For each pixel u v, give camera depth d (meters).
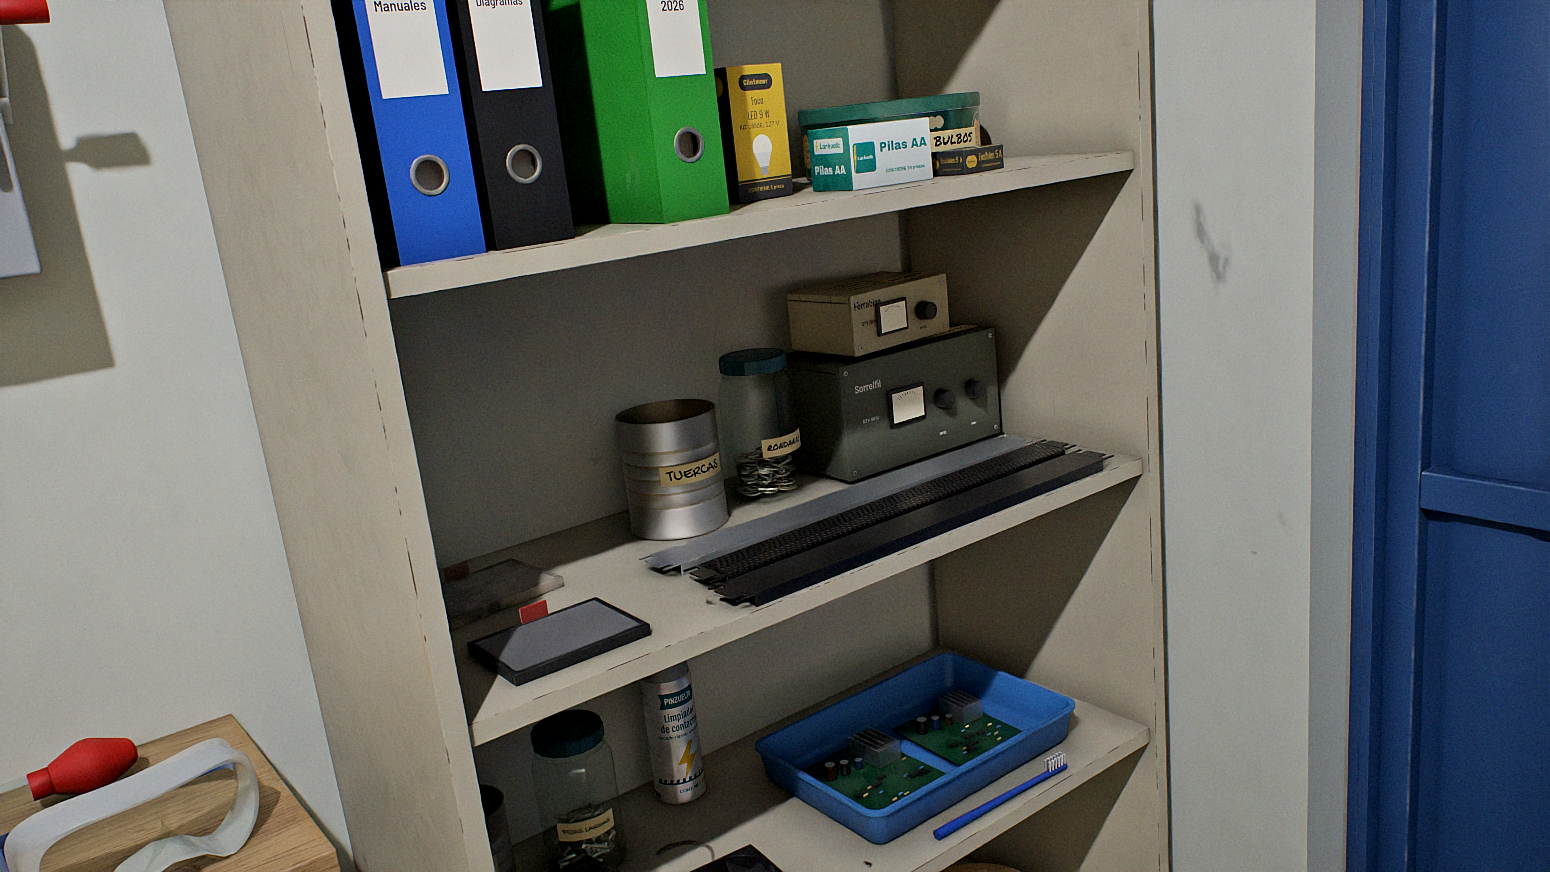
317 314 0.818
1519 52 1.073
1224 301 1.223
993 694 1.428
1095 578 1.360
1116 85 1.184
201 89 0.920
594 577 1.093
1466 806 1.280
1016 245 1.335
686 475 1.154
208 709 1.070
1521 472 1.156
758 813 1.264
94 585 1.000
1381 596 1.272
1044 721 1.297
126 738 0.977
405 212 0.779
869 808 1.237
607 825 1.172
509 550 1.191
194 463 1.033
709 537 1.129
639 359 1.287
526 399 1.213
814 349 1.298
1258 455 1.234
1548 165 1.076
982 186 1.066
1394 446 1.233
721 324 1.345
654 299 1.287
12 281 0.935
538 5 0.813
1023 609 1.464
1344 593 1.270
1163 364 1.300
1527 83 1.074
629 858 1.210
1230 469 1.264
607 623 0.962
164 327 1.004
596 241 0.843
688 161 0.901
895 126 1.048
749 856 1.150
